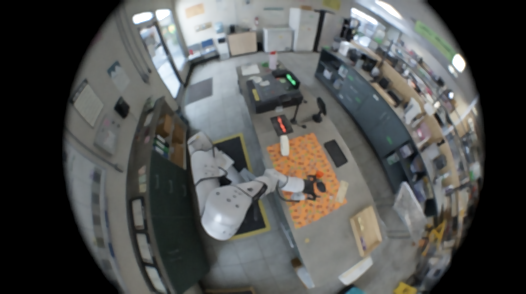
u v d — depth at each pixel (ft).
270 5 7.748
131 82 2.534
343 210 2.308
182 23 6.142
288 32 9.989
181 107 7.743
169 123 4.785
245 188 0.987
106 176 1.251
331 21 8.582
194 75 9.903
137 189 2.258
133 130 2.886
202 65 10.903
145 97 3.691
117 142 1.969
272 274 3.605
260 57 11.216
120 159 2.035
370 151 6.403
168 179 3.603
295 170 2.725
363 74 5.388
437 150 2.629
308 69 10.227
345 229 2.105
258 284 3.315
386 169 5.469
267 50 11.492
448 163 1.977
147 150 2.881
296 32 9.932
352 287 2.594
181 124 6.104
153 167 2.931
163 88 5.383
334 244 1.966
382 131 5.231
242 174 5.625
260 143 3.016
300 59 11.268
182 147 5.621
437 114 5.217
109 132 1.494
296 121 3.311
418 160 3.689
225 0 5.911
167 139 4.578
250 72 4.482
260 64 4.858
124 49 1.402
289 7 8.277
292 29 10.220
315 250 1.933
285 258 3.993
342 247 1.915
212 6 6.013
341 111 7.773
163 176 3.355
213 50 9.544
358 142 6.664
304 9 7.816
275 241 4.361
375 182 5.508
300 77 9.426
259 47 11.647
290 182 1.799
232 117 7.216
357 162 6.063
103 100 1.142
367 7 6.609
